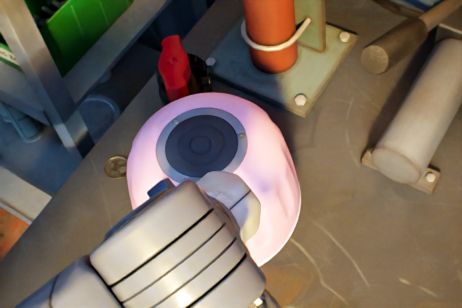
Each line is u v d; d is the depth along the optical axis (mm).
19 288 872
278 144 709
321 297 819
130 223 307
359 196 886
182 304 306
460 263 820
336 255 845
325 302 815
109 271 314
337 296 817
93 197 933
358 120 949
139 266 310
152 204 312
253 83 991
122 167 953
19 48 933
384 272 826
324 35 984
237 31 1049
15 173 1491
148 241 305
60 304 314
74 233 907
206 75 957
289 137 948
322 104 971
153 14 1166
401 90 968
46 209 932
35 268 885
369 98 967
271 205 696
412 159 822
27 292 868
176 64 879
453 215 855
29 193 1874
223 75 1005
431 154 846
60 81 1021
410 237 846
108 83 1573
